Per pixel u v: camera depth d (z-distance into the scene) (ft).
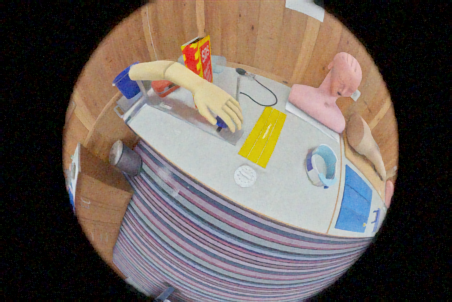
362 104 1.012
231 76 2.138
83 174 0.796
